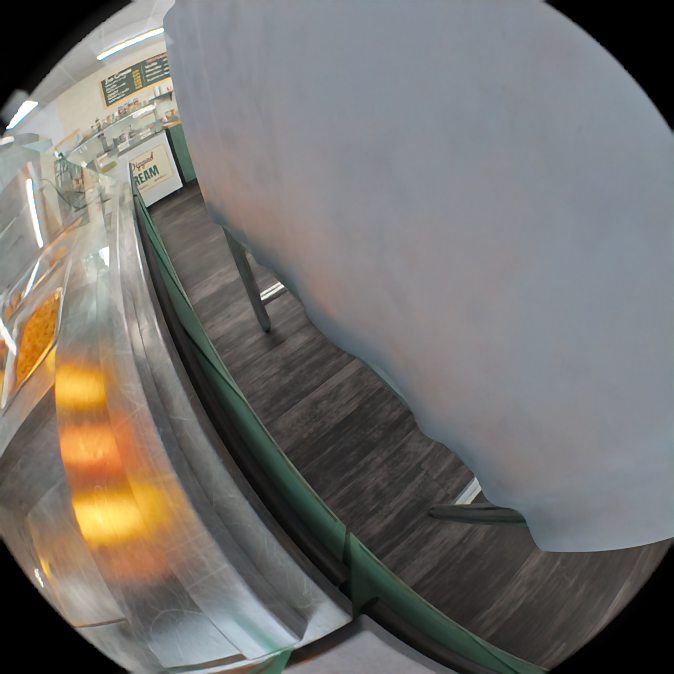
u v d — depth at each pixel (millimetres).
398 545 787
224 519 148
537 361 156
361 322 359
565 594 449
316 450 1020
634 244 63
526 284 129
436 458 973
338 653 87
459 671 82
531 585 559
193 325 901
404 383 374
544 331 137
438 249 192
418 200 181
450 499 871
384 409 1106
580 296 105
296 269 420
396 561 749
